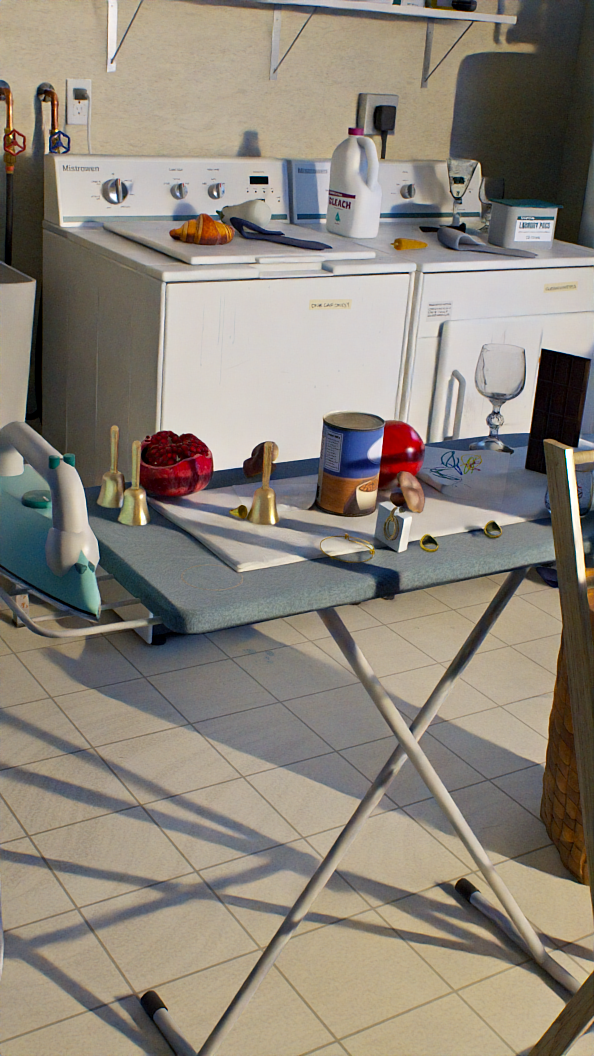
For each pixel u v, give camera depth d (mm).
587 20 4085
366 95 3724
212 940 2119
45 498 1348
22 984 1991
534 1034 1975
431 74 3826
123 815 2428
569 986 2056
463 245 3305
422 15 3510
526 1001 2041
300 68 3622
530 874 2354
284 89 3619
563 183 4273
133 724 2740
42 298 3307
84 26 3252
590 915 2256
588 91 4123
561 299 3344
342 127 3765
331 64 3671
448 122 3962
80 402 3185
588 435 1952
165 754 2639
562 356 1684
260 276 2835
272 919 2180
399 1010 2001
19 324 2812
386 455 1580
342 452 1510
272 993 2014
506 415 3340
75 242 3076
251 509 1501
